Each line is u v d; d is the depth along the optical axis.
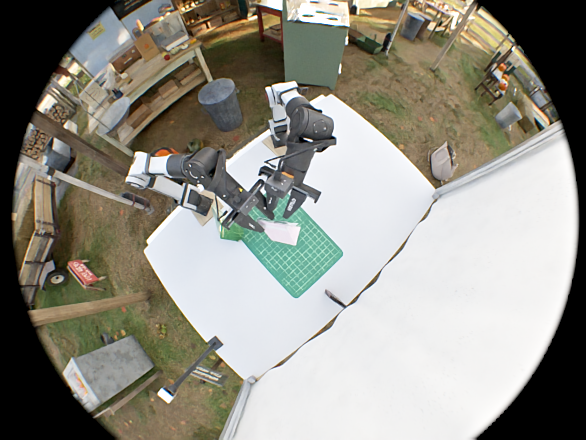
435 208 0.779
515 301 0.163
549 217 0.162
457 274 0.349
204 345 1.467
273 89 0.425
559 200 0.144
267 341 0.703
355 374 0.366
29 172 1.983
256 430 0.322
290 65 1.753
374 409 0.229
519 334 0.118
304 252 0.778
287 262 0.769
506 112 1.815
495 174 0.449
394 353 0.319
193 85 1.858
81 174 1.847
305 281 0.754
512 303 0.167
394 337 0.375
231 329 0.711
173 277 0.751
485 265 0.281
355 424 0.214
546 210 0.175
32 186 0.974
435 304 0.354
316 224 0.800
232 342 0.699
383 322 0.470
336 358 0.483
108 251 1.628
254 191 0.431
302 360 0.586
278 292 0.747
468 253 0.366
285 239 0.516
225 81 1.446
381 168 0.858
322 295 0.745
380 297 0.596
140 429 1.082
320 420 0.268
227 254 0.776
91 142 1.981
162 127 1.953
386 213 0.813
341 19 1.196
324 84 1.975
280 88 0.408
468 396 0.118
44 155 1.386
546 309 0.098
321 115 0.305
